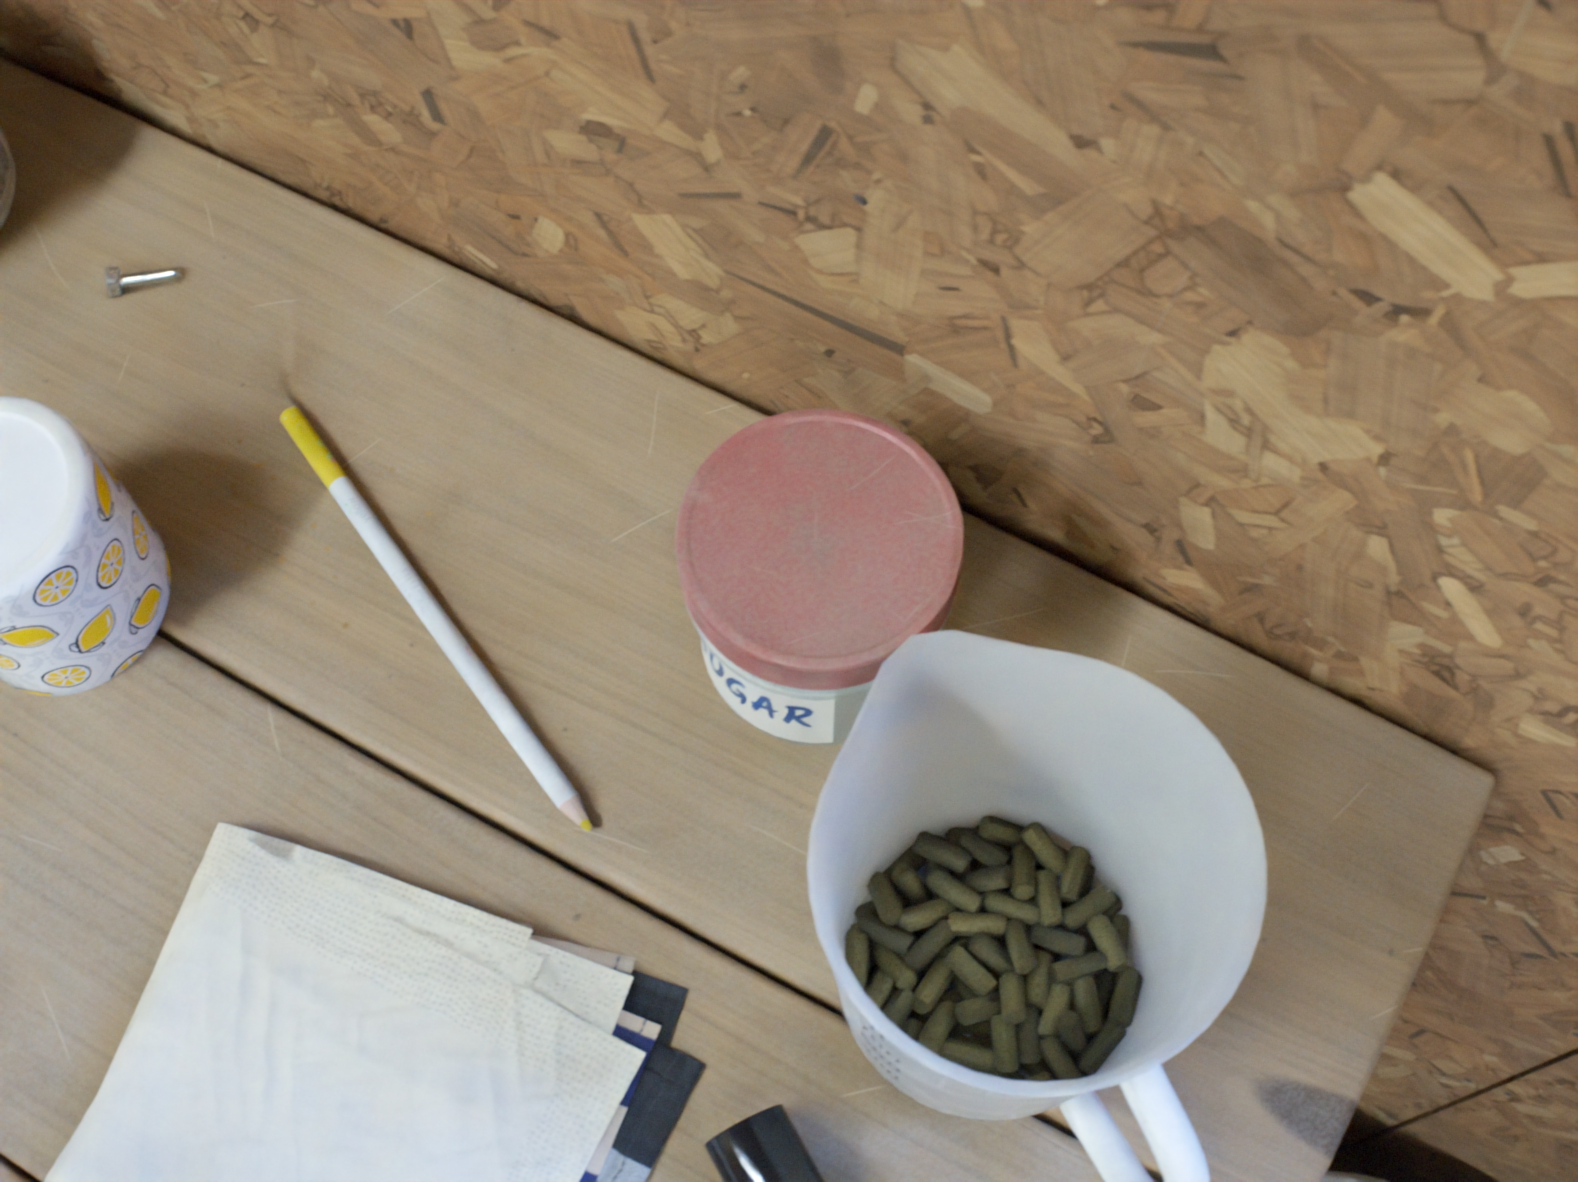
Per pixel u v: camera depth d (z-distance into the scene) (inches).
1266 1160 23.56
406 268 28.67
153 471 27.40
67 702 26.04
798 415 23.53
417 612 26.27
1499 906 29.98
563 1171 23.34
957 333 23.37
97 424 27.71
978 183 20.36
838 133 20.88
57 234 29.03
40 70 30.81
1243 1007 24.32
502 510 27.10
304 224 29.00
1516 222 16.41
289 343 28.19
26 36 29.83
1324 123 16.67
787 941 24.73
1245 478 22.79
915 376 24.88
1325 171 17.24
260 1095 23.47
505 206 26.61
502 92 23.81
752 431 23.45
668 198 24.09
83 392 27.93
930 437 26.18
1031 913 24.18
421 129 25.82
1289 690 25.98
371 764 25.70
